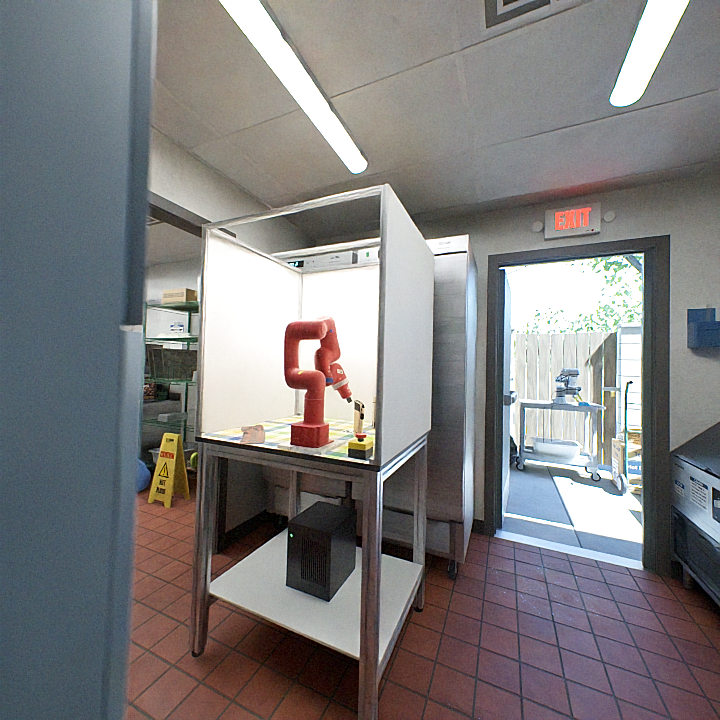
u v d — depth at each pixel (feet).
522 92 4.690
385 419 3.512
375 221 8.860
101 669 0.787
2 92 0.623
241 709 3.835
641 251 7.026
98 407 0.769
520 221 7.888
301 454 3.839
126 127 0.819
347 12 3.699
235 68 4.428
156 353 11.011
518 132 5.468
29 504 0.663
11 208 0.634
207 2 3.645
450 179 6.849
